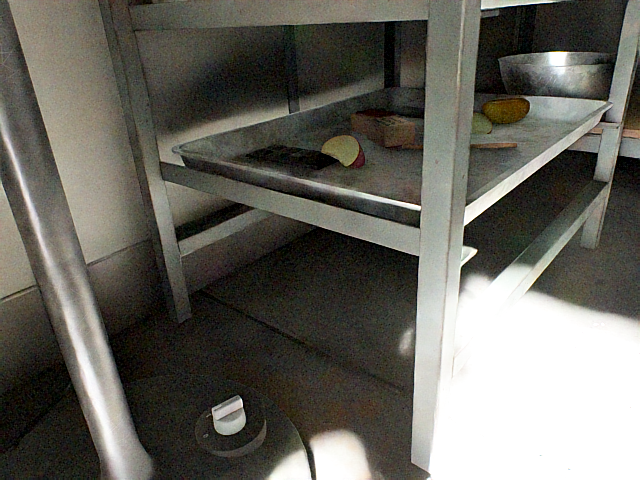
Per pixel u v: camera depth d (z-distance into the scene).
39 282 0.332
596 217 0.823
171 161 0.701
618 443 0.482
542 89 1.049
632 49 0.706
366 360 0.617
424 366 0.416
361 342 0.651
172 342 0.677
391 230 0.412
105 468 0.409
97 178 0.624
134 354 0.657
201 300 0.772
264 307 0.741
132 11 0.542
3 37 0.271
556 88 1.033
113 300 0.684
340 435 0.513
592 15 1.375
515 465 0.468
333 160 0.631
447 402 0.440
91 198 0.624
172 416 0.508
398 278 0.797
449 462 0.475
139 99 0.582
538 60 1.237
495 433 0.503
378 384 0.579
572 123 0.763
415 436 0.457
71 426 0.513
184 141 0.709
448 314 0.388
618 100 0.741
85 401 0.376
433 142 0.333
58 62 0.556
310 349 0.652
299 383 0.588
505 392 0.554
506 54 1.514
